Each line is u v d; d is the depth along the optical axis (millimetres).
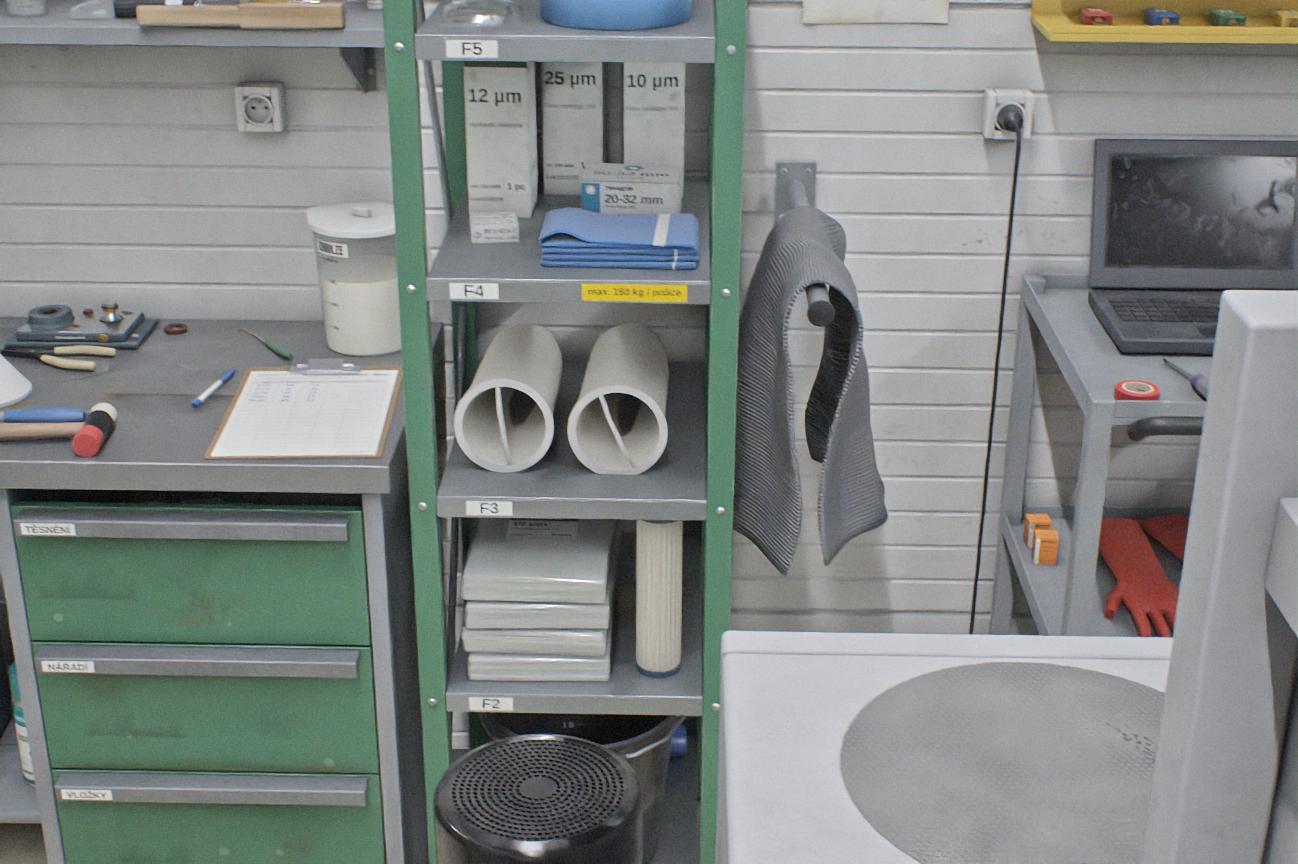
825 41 2555
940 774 1067
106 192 2670
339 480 2244
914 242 2672
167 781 2462
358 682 2410
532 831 1130
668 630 2426
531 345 2495
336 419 2363
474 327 2700
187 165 2651
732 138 2095
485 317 2736
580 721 2779
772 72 2574
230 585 2354
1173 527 2755
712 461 2264
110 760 2471
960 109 2590
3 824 2959
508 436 2467
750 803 1038
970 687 1158
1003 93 2543
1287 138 2598
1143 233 2585
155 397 2443
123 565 2346
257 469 2241
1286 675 708
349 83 2595
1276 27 2384
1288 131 2591
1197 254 2587
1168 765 749
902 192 2642
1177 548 2699
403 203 2136
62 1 2539
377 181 2653
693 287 2171
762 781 1059
